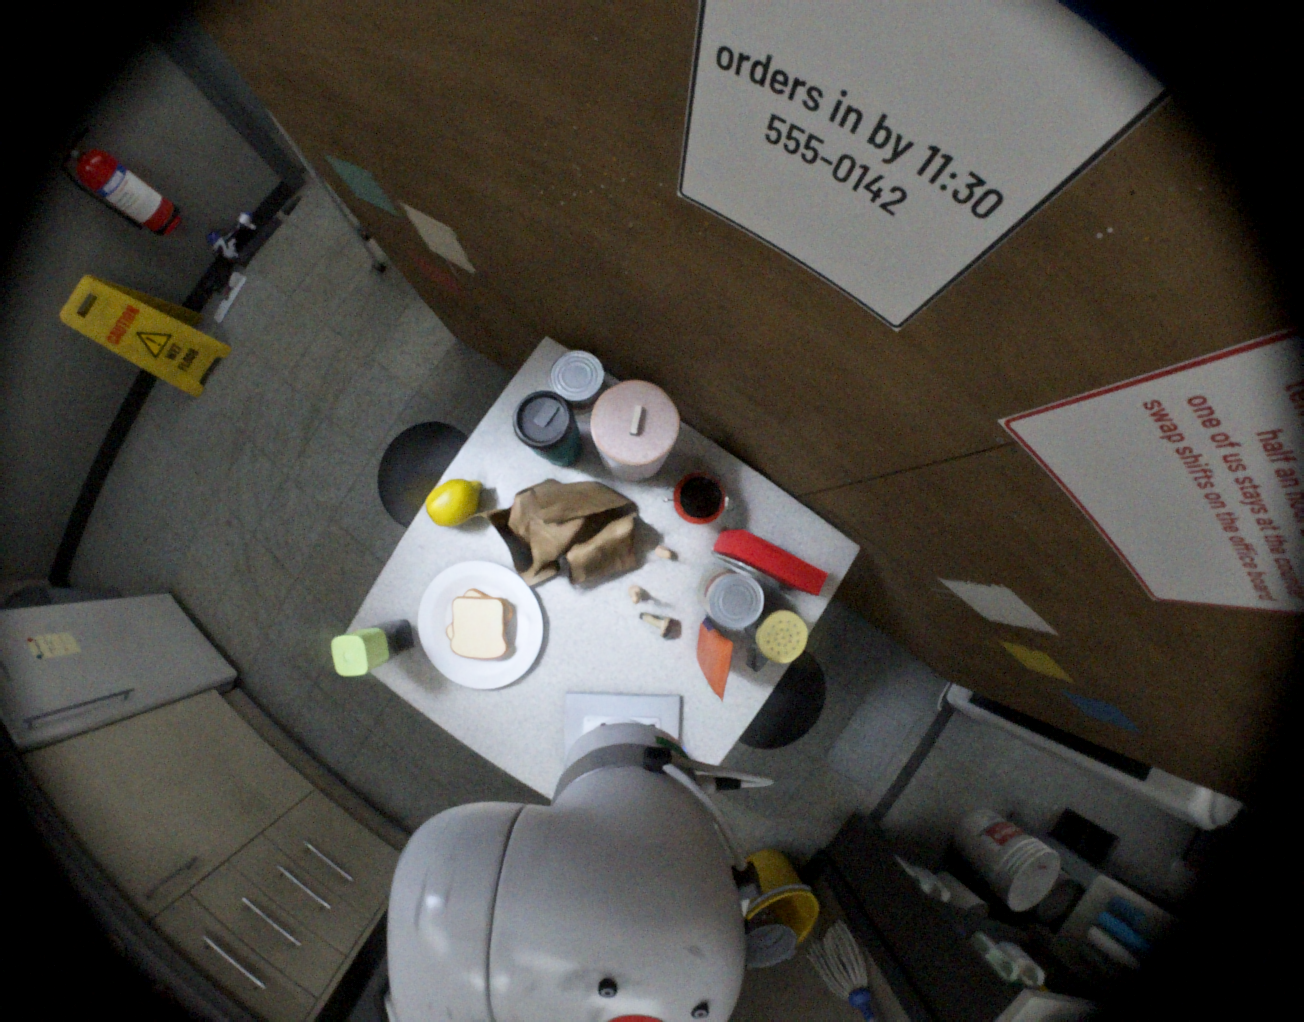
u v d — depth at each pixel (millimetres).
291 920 702
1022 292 178
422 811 1292
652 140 245
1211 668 257
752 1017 947
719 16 143
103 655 841
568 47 198
